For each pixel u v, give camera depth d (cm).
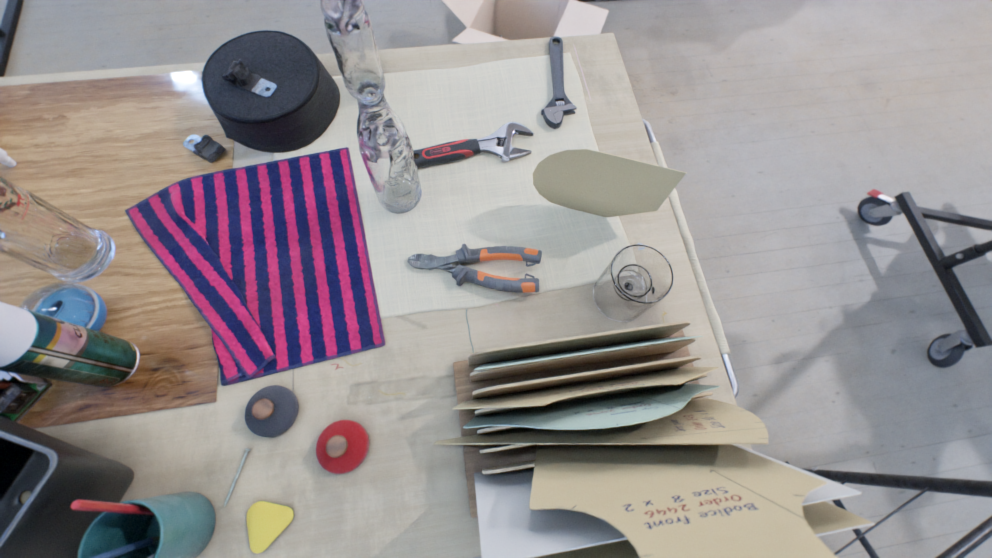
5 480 50.8
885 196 166.5
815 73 205.0
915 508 139.3
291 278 62.3
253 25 198.7
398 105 74.5
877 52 212.0
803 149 188.6
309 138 69.9
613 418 43.9
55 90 72.0
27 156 67.4
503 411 55.3
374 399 57.2
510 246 63.4
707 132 189.4
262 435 53.7
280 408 54.6
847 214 177.8
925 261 171.8
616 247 66.9
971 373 156.3
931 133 195.4
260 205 66.3
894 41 215.3
